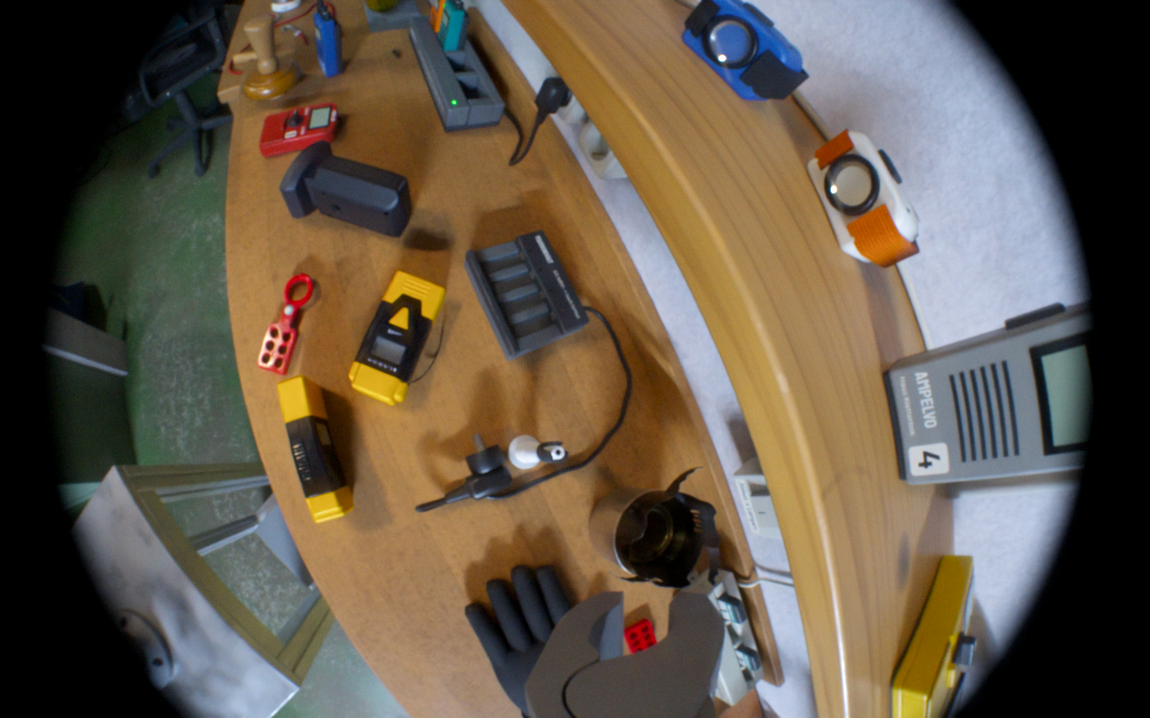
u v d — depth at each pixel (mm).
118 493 177
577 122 367
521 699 271
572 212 470
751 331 97
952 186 120
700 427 408
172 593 180
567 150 441
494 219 434
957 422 87
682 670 96
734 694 341
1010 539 112
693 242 105
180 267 891
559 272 403
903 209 98
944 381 93
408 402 350
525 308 396
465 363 381
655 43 126
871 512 102
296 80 339
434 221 405
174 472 290
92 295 659
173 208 894
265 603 781
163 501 258
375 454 326
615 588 376
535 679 98
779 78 116
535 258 397
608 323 448
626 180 387
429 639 291
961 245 128
